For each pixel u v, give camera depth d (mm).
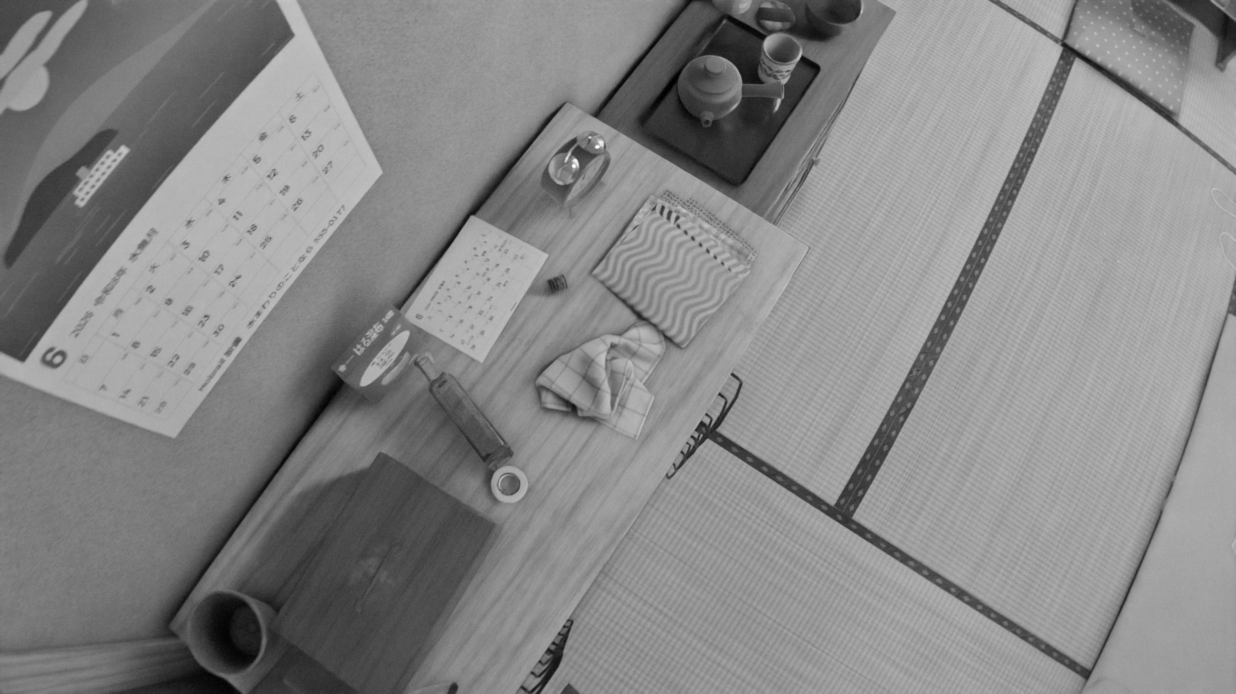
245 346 802
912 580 1850
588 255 1120
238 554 984
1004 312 2070
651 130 1338
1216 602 1741
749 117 1349
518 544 997
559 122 1186
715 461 1943
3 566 591
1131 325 2062
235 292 728
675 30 1409
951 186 2188
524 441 1038
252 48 564
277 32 578
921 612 1825
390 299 1072
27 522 600
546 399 1046
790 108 1355
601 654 1797
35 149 430
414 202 971
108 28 431
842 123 2246
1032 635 1799
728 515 1902
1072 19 2365
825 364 2022
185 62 510
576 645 1804
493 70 950
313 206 770
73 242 503
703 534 1888
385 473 936
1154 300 2087
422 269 1112
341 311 960
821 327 2053
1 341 481
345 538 911
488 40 893
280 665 937
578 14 1070
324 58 650
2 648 635
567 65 1145
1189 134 2276
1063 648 1785
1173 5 2459
